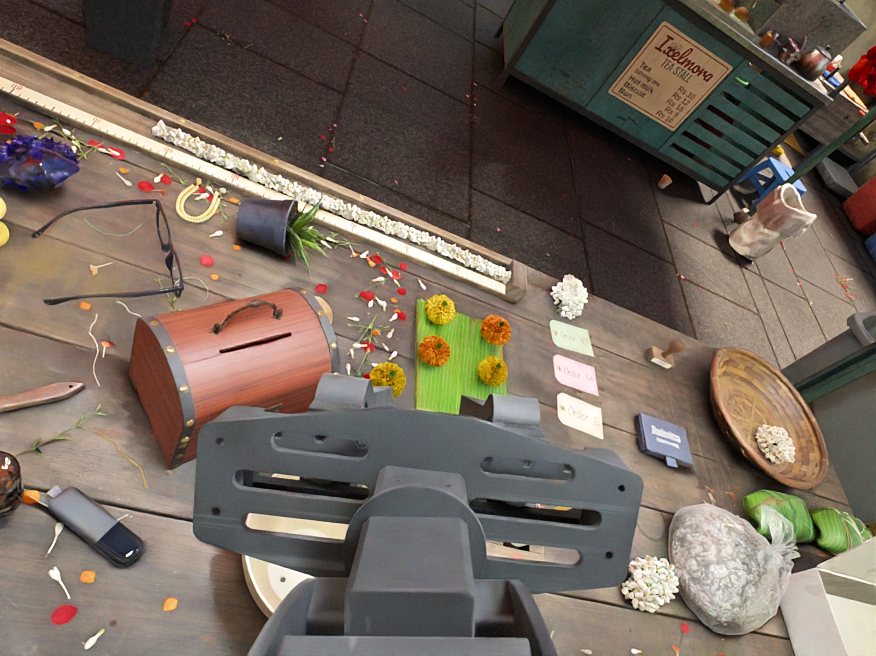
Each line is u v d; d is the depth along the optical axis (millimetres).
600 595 812
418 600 124
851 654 988
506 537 195
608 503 194
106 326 682
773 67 3066
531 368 1002
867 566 945
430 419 188
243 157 925
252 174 896
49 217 723
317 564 195
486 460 208
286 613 115
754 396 1298
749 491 1110
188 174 871
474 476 192
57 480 573
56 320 658
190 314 591
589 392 1038
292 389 629
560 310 1116
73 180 768
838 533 1097
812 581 940
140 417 644
